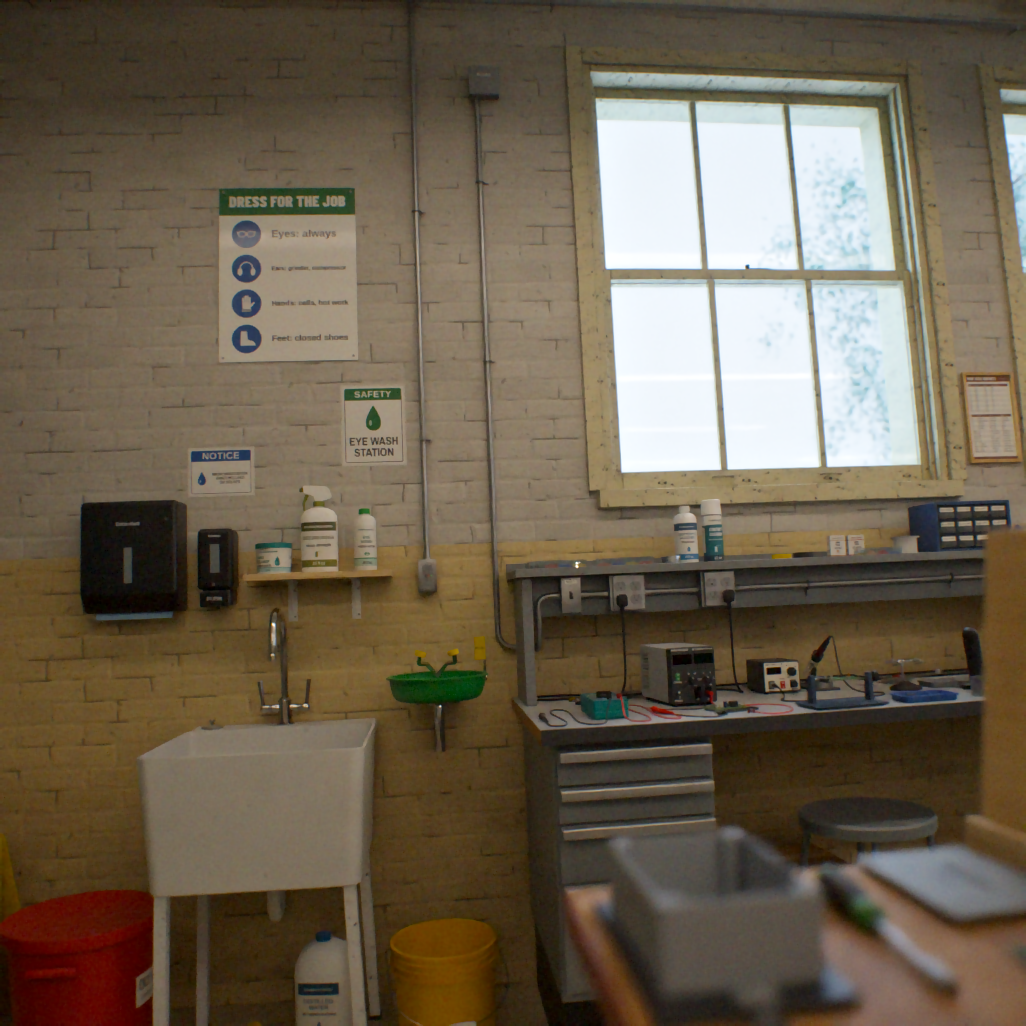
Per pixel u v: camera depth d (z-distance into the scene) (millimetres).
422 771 2734
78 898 2327
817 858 2609
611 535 2873
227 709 2693
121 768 2642
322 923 2655
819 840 2839
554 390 2904
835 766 2870
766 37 3124
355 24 2968
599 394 2902
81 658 2663
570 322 2934
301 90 2923
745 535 2920
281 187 2881
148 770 2074
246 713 2697
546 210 2967
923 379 3082
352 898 2123
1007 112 3313
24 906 2570
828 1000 600
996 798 922
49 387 2737
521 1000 2573
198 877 2075
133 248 2810
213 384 2792
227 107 2891
